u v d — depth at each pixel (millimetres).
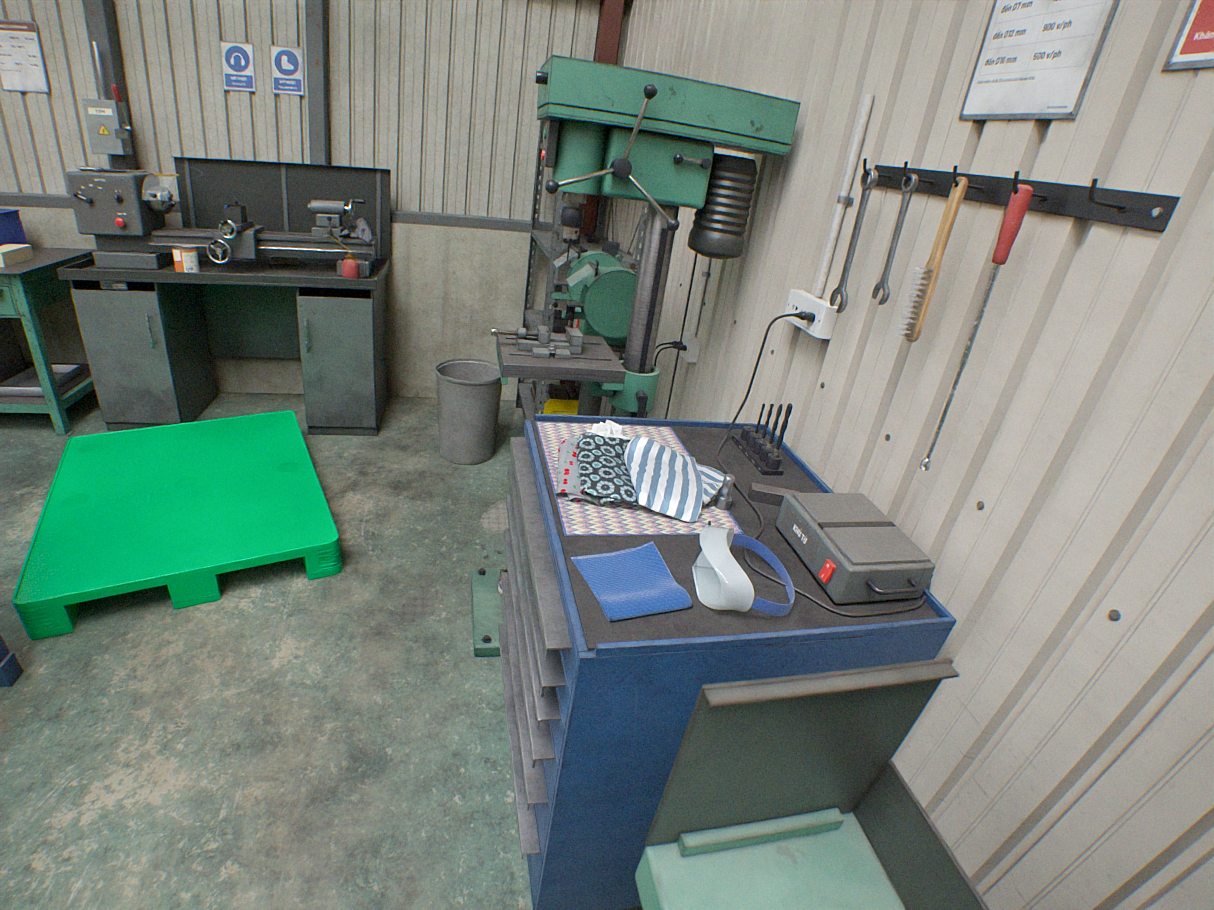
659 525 1024
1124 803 625
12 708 1410
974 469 889
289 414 2847
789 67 1381
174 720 1475
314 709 1586
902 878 405
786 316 1248
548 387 3561
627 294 1979
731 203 1417
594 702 791
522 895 1233
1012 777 780
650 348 1613
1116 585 654
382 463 2834
